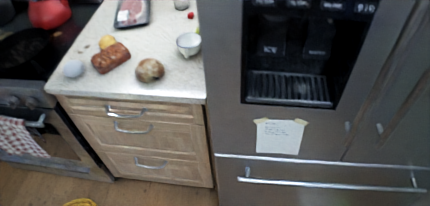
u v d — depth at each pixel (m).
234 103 0.777
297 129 0.835
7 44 1.139
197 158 1.311
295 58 0.767
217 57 0.655
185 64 1.039
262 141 0.908
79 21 1.257
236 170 1.093
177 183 1.580
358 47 0.578
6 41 1.135
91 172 1.563
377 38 0.555
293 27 0.690
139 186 1.702
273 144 0.915
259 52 0.725
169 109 1.042
